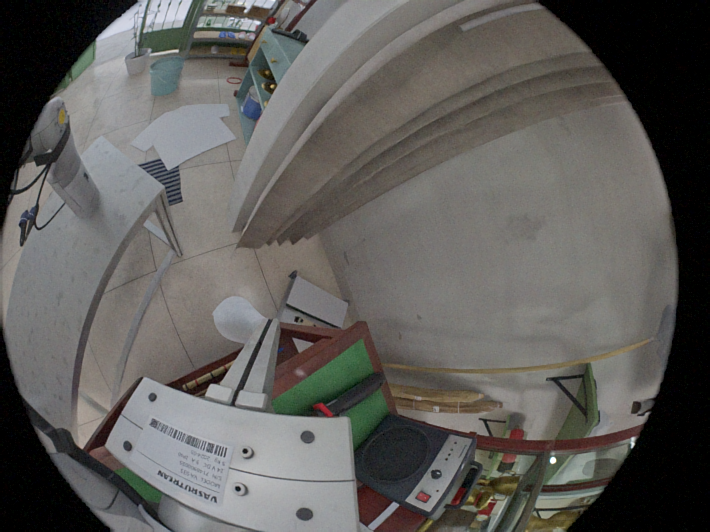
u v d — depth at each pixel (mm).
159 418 52
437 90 207
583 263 318
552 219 393
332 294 1410
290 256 1250
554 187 344
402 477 239
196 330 832
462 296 789
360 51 196
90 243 189
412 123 337
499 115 274
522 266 542
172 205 805
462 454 225
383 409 445
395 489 217
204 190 934
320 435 66
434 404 954
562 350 422
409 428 360
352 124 331
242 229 1053
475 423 854
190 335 805
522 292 563
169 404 62
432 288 900
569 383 370
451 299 837
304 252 1320
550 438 390
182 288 817
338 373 381
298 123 392
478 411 769
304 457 56
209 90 904
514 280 582
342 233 1236
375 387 387
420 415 1233
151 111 609
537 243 469
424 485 200
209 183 955
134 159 604
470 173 586
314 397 337
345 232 1213
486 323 724
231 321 270
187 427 55
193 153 873
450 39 104
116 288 559
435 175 698
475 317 762
